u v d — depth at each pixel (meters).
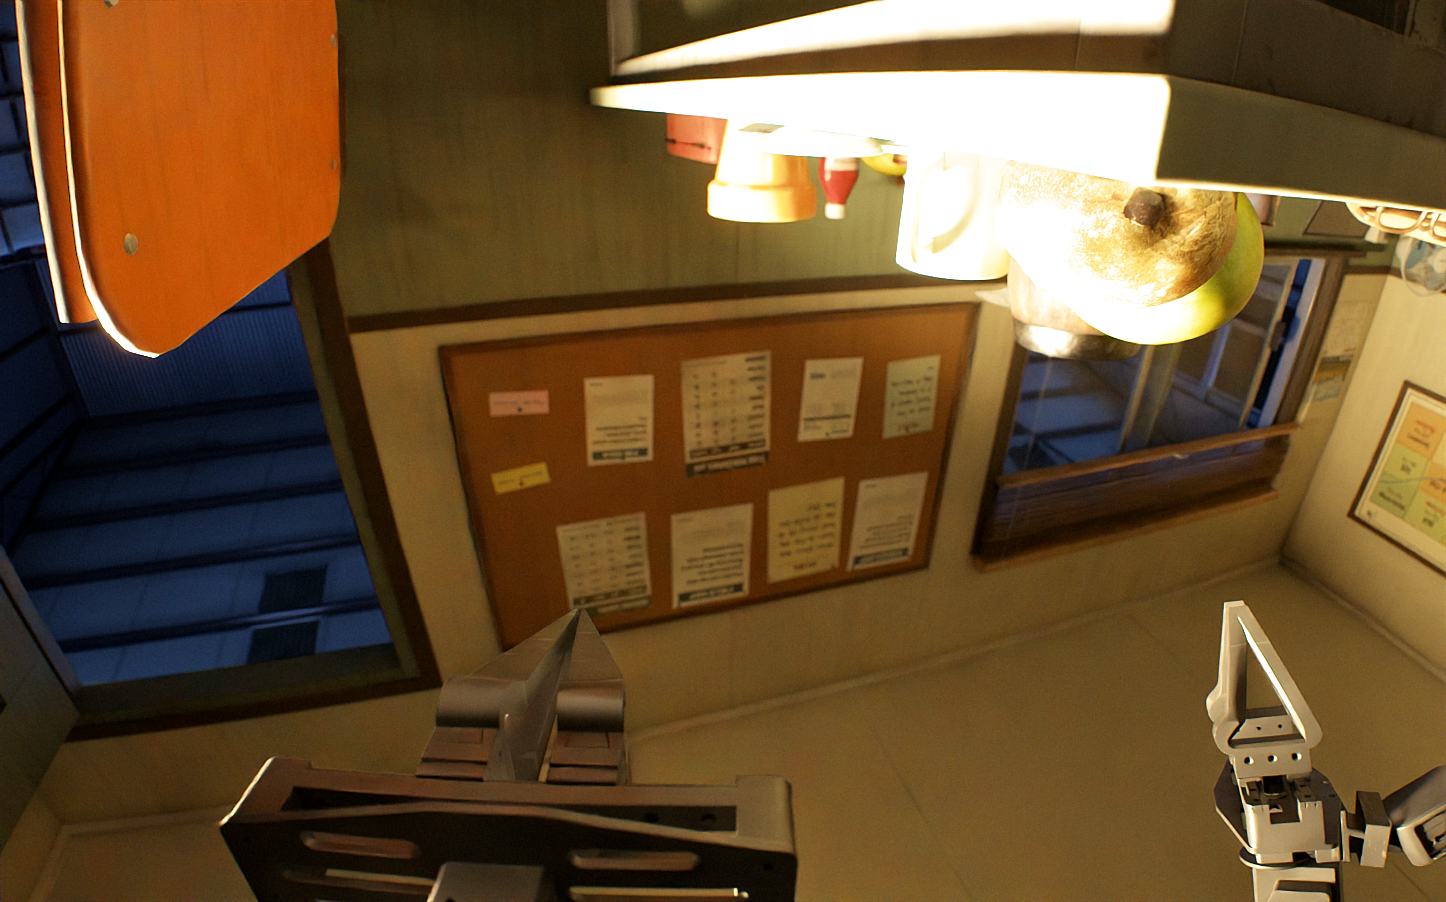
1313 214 1.705
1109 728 2.042
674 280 1.431
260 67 0.372
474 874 0.156
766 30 0.485
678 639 1.899
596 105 1.230
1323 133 0.176
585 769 0.181
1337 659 2.248
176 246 0.299
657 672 1.934
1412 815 0.285
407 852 0.160
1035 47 0.241
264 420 10.172
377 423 1.375
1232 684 0.332
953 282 1.633
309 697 1.618
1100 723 2.062
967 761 1.954
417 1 1.063
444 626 1.650
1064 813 1.786
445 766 0.179
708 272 1.446
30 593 7.295
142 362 9.553
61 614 7.130
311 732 1.675
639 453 1.580
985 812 1.801
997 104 0.214
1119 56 0.201
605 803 0.171
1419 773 1.769
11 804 1.156
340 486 9.209
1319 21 0.202
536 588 1.665
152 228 0.275
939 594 2.151
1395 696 2.062
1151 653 2.329
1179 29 0.184
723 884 0.163
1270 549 2.760
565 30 1.155
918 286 1.608
